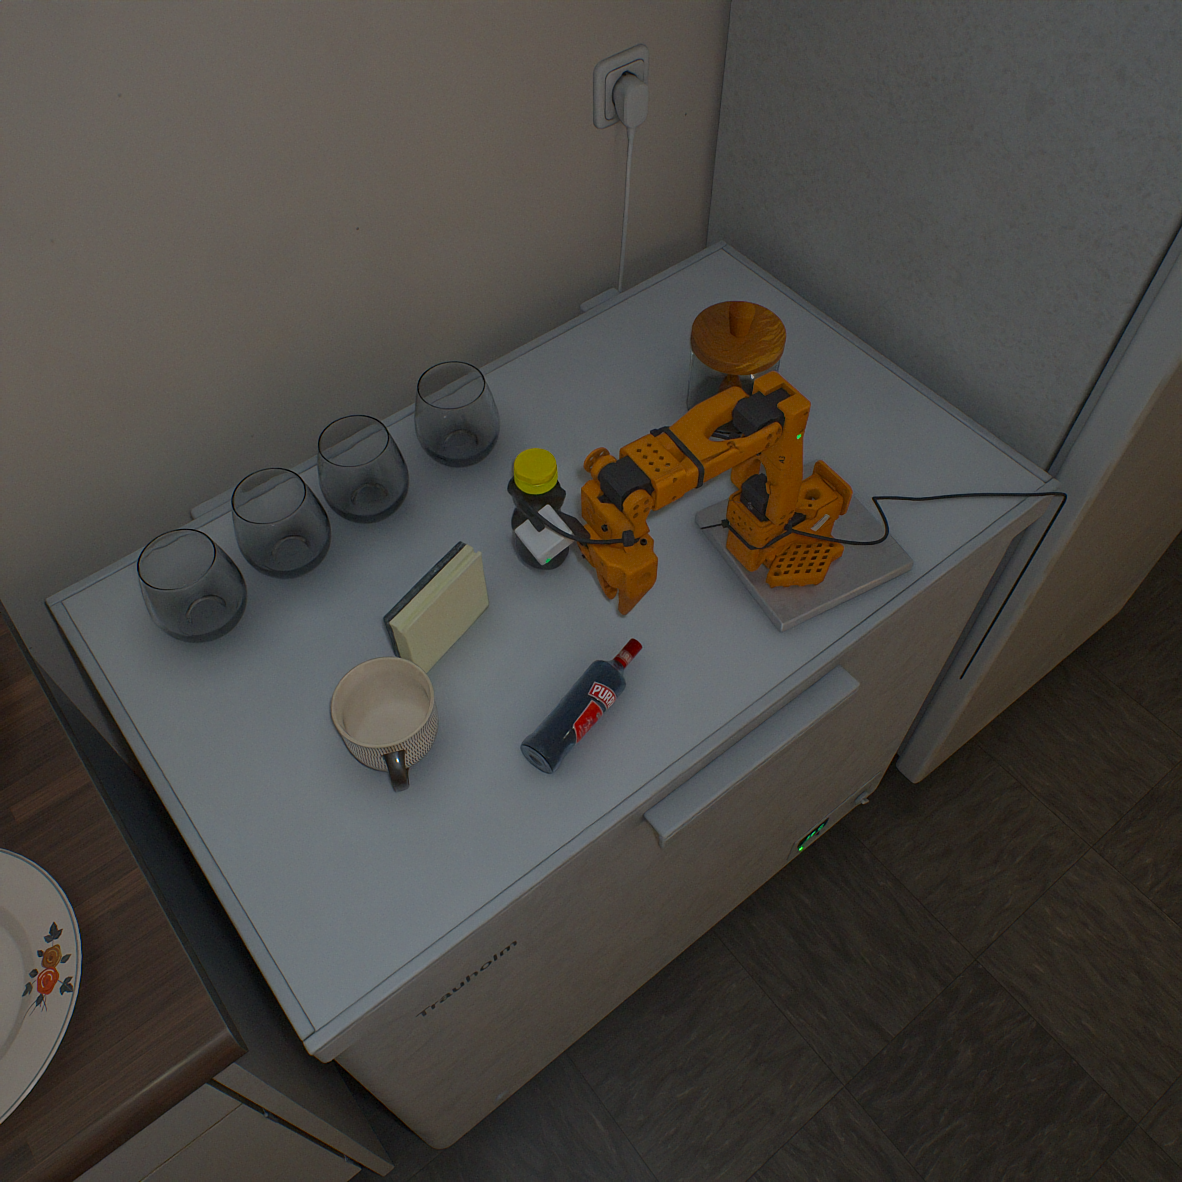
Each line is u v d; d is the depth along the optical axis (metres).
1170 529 1.682
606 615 1.035
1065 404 1.105
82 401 1.017
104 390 1.025
